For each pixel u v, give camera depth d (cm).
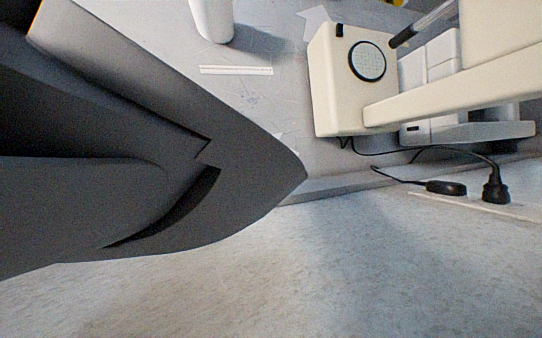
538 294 7.7
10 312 9.0
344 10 37.0
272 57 31.9
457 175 33.1
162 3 25.9
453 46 29.6
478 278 8.9
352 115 27.8
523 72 12.3
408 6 65.1
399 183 29.7
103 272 11.8
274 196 7.5
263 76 31.4
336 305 8.0
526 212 15.0
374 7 39.8
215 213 5.6
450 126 31.4
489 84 13.9
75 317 8.4
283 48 32.5
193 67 27.5
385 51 30.0
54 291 10.3
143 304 8.9
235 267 11.2
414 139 37.9
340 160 37.4
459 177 31.4
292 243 13.6
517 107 37.2
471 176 31.4
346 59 27.2
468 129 29.0
